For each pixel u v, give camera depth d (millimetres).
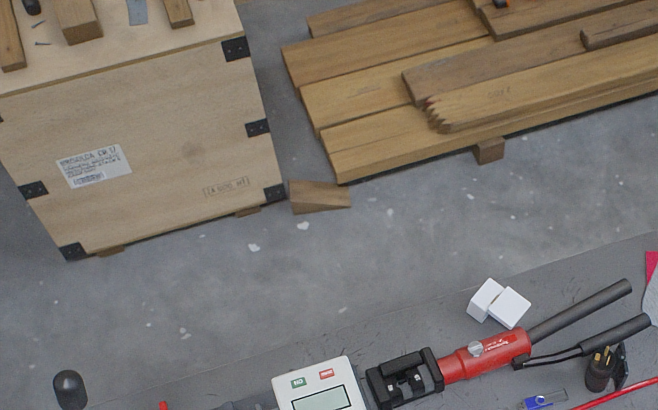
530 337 1405
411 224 2608
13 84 1995
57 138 2140
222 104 2220
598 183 2661
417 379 1375
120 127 2175
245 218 2618
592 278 1486
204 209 2520
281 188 2551
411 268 2550
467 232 2596
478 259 2561
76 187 2291
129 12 2074
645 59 2629
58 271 2550
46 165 2199
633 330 1413
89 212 2382
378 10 2759
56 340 2465
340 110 2610
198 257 2567
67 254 2488
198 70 2109
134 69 2047
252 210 2607
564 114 2646
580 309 1423
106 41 2043
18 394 2402
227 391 1409
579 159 2695
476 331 1448
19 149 2131
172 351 2451
